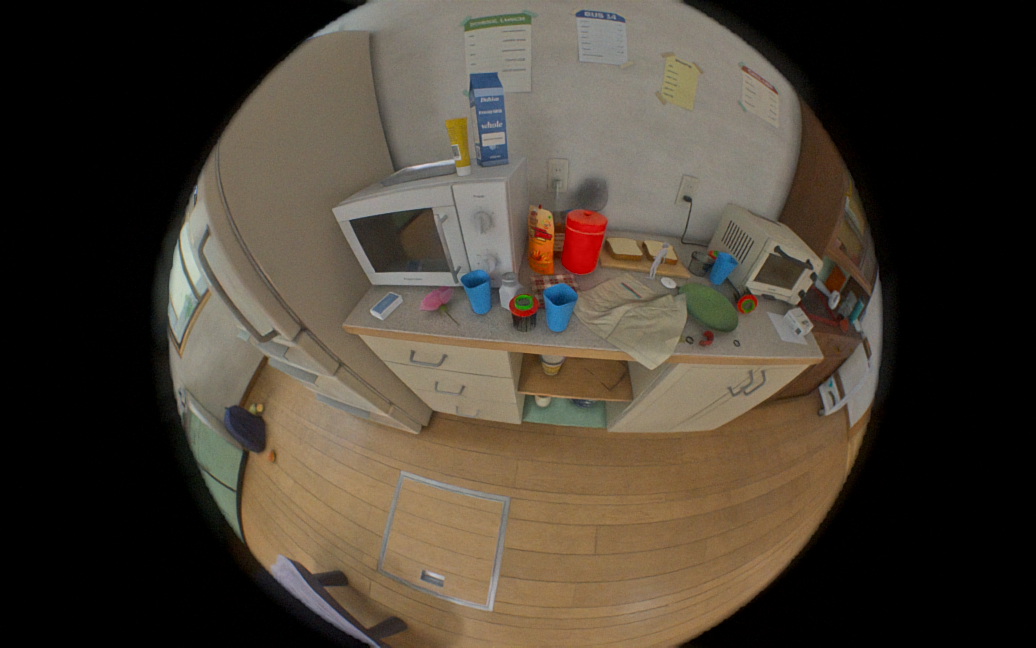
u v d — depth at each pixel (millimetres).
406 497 932
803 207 423
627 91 466
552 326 497
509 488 983
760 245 443
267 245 319
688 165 599
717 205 673
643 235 831
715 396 650
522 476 1022
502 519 886
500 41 381
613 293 589
